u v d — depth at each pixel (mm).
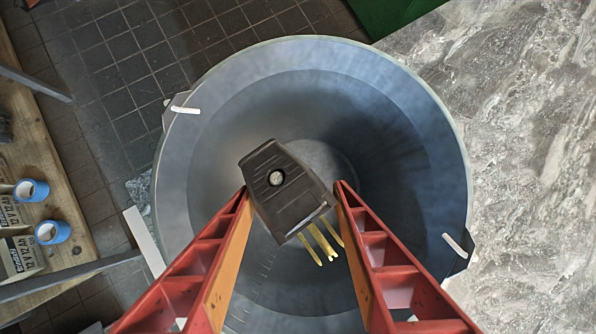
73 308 1121
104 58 1320
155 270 429
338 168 455
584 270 439
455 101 487
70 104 1271
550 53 508
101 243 1169
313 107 351
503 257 440
